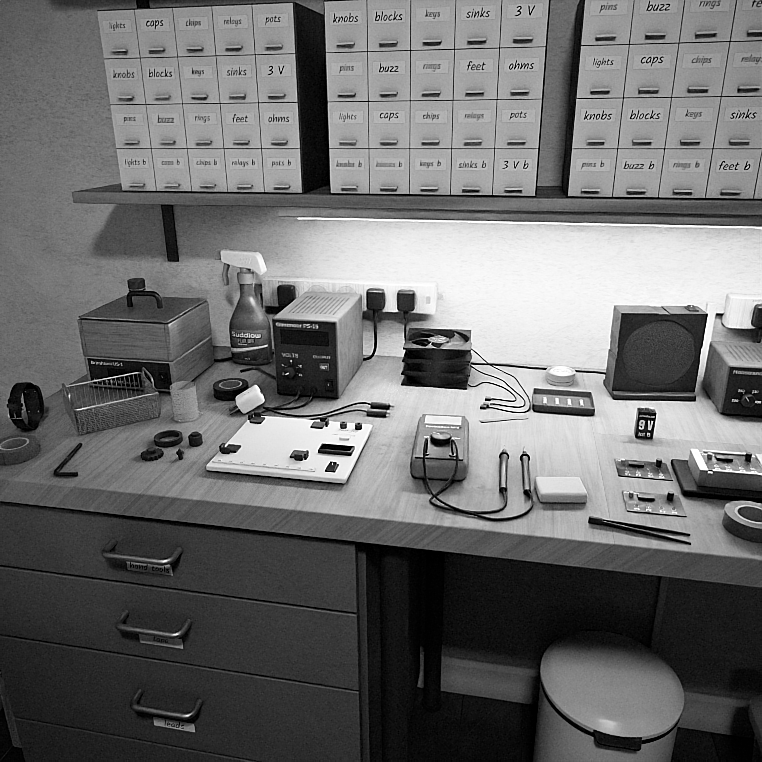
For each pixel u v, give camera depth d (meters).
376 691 1.063
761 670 1.501
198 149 1.156
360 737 1.009
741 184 1.008
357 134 1.094
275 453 0.987
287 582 0.929
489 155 1.065
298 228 1.356
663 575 0.795
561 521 0.838
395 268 1.345
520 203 1.072
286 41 1.066
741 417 1.114
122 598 1.003
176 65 1.113
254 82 1.098
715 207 1.018
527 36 0.996
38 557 1.008
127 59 1.126
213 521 0.901
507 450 1.014
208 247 1.410
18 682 1.119
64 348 1.571
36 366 1.605
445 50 1.025
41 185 1.436
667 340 1.153
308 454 0.974
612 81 0.995
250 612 0.962
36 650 1.082
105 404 1.078
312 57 1.147
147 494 0.908
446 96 1.047
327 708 0.998
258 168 1.146
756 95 0.964
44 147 1.404
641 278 1.258
